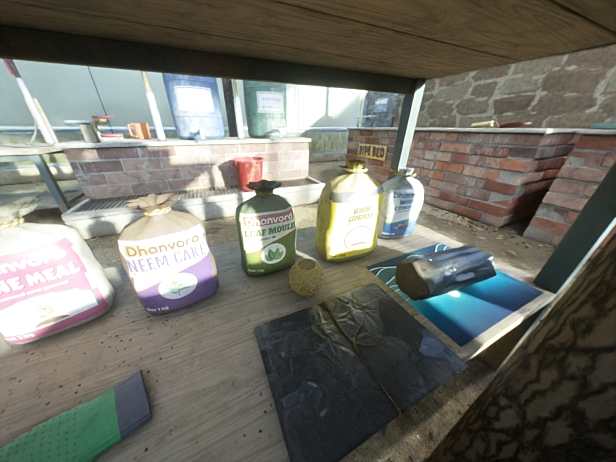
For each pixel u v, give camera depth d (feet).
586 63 4.822
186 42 1.205
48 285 1.053
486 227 4.621
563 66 5.119
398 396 0.883
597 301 0.589
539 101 5.567
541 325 0.777
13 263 0.951
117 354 1.064
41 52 1.085
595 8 0.853
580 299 0.632
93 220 3.989
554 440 0.718
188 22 0.972
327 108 11.769
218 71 1.421
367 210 1.604
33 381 0.952
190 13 0.894
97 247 3.797
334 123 12.328
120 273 1.646
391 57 1.454
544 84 5.436
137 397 0.863
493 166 4.440
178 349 1.088
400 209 1.990
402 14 0.897
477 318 1.265
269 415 0.841
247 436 0.784
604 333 0.577
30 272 0.994
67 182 8.155
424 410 1.642
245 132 10.494
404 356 1.030
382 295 1.402
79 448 0.730
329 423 0.798
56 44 1.095
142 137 5.414
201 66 1.373
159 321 1.243
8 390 0.920
